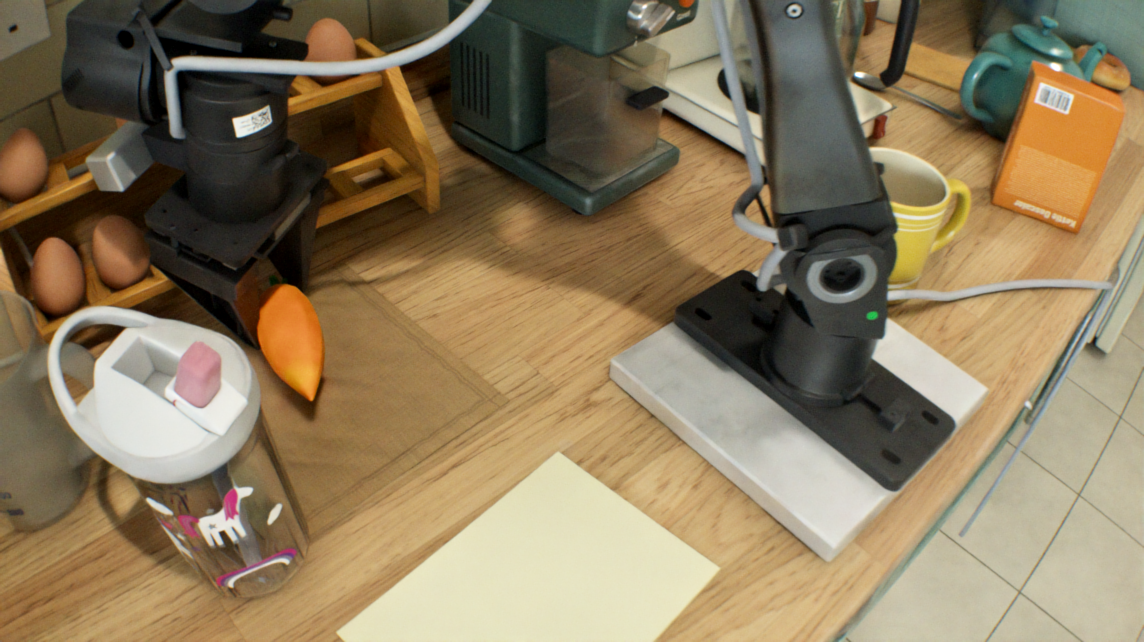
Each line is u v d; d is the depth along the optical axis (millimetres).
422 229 657
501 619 417
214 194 449
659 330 556
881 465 464
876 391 507
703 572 441
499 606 423
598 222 671
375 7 726
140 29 382
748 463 476
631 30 568
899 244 566
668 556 448
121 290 593
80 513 445
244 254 455
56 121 568
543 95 676
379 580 432
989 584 1414
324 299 592
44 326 504
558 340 571
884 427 485
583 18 557
